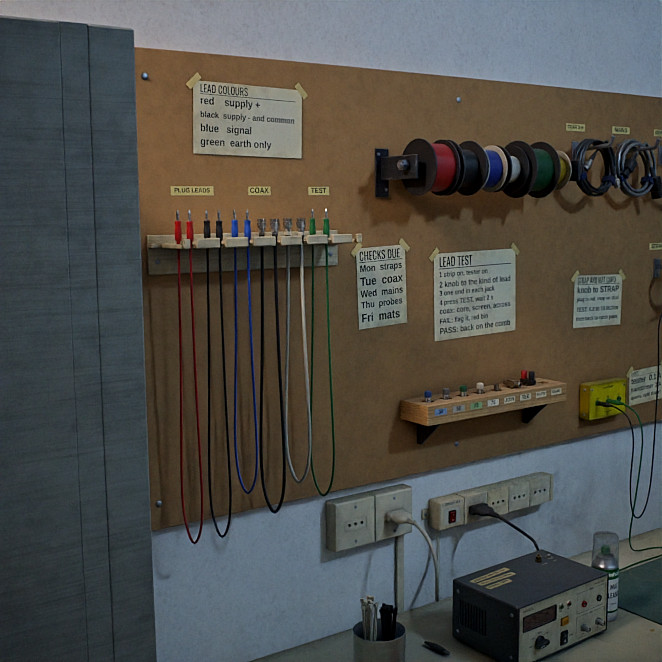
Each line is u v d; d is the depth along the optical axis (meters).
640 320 2.008
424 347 1.664
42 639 0.851
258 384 1.475
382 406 1.622
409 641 1.596
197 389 1.314
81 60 0.822
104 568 0.880
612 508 2.043
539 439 1.860
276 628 1.561
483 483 1.807
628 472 2.064
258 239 1.343
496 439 1.790
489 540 1.832
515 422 1.816
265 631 1.549
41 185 0.812
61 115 0.816
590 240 1.891
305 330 1.409
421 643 1.588
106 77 0.836
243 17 1.419
